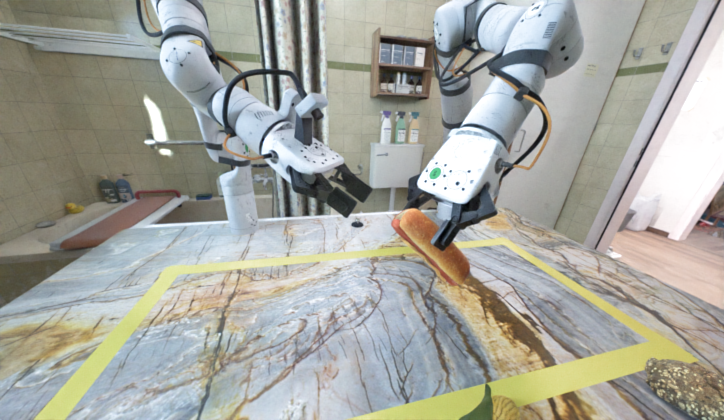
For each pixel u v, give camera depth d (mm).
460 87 663
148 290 546
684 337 476
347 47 1689
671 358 432
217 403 341
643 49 1491
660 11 1412
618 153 1642
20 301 503
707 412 333
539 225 965
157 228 828
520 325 490
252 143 366
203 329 455
